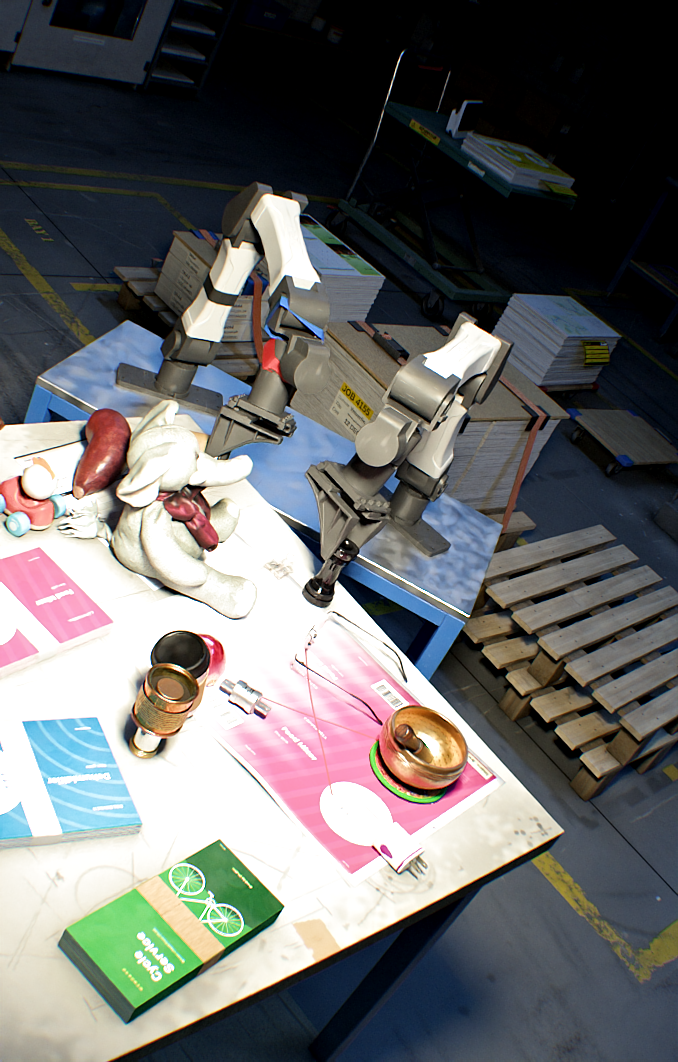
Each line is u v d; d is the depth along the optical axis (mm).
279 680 1435
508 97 8065
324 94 8055
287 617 1547
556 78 10369
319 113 7512
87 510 1485
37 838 1075
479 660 3200
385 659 1565
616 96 10018
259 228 1750
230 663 1423
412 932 1544
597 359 4782
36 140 4986
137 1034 964
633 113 9751
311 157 6541
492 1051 2137
